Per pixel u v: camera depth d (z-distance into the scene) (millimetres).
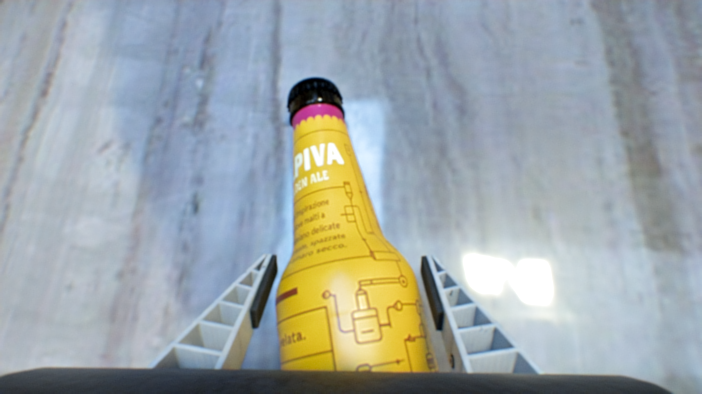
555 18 203
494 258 168
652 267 161
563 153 180
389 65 205
